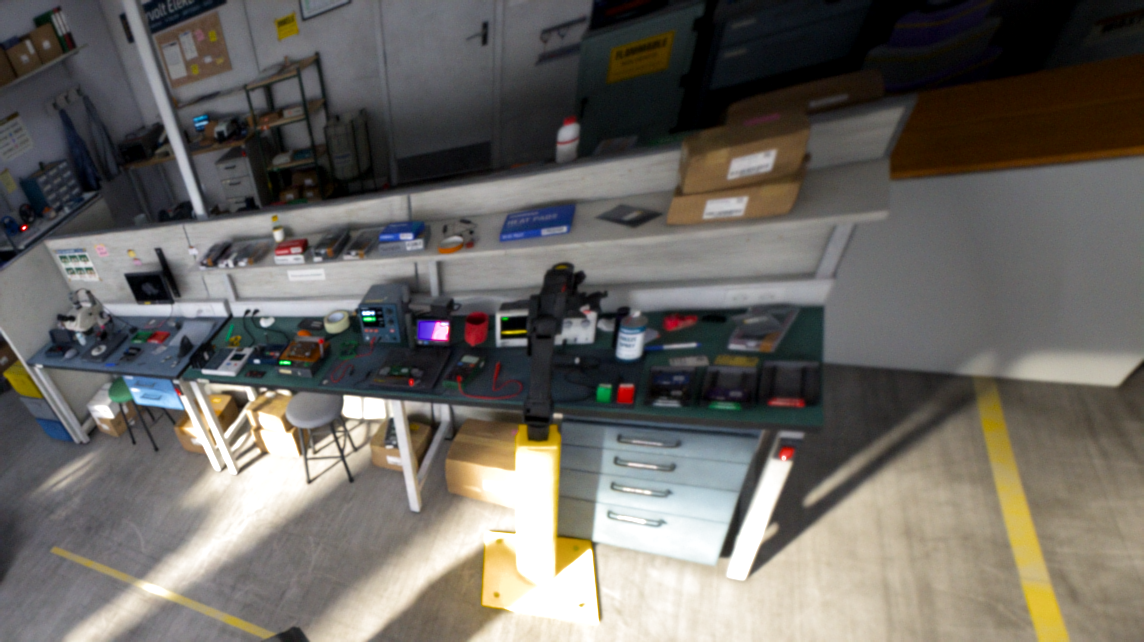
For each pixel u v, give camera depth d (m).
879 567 2.019
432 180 5.473
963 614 1.881
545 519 2.031
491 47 4.655
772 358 1.806
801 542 2.134
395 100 5.221
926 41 3.085
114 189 6.501
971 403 2.333
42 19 5.412
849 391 2.506
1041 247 2.126
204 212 2.871
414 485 2.599
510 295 2.319
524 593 2.276
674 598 2.115
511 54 4.623
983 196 2.117
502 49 4.630
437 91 5.018
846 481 2.245
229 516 3.134
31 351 3.750
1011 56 3.643
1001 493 2.089
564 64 4.517
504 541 2.464
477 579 2.392
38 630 3.002
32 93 5.572
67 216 5.482
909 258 2.295
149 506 3.423
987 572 1.942
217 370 2.789
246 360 2.790
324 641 2.412
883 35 3.834
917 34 3.101
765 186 1.607
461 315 2.484
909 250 2.282
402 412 2.327
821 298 1.878
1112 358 2.211
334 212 2.510
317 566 2.698
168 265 3.265
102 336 3.492
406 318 2.271
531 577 2.269
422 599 2.405
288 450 3.295
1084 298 2.153
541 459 1.847
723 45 3.665
